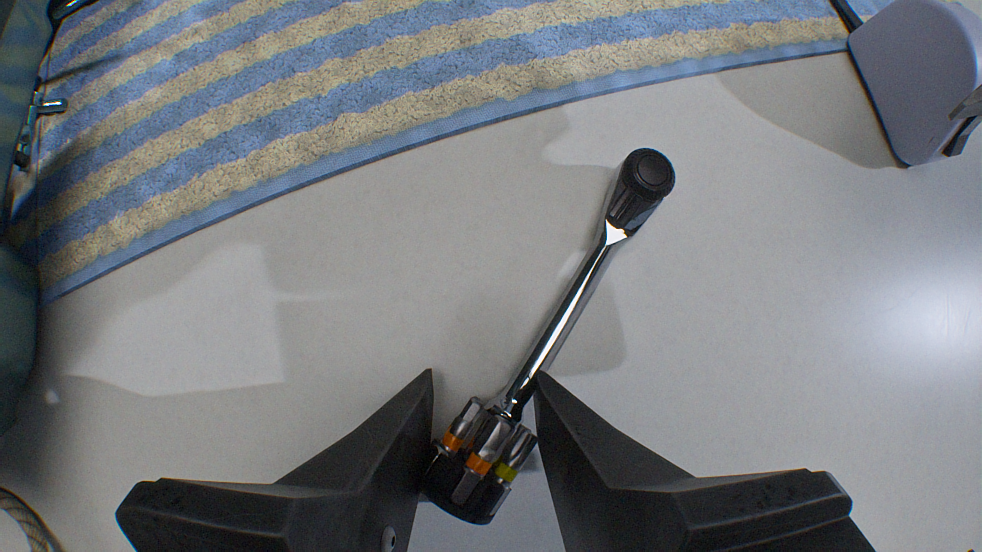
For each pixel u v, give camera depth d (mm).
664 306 136
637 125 145
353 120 137
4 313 100
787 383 134
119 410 123
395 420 91
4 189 98
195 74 139
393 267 135
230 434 125
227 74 139
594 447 80
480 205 138
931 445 132
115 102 136
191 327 129
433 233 137
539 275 136
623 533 61
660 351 134
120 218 130
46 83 137
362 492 67
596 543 73
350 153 136
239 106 137
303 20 143
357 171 139
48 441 119
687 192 142
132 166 133
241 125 136
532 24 145
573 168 141
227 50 140
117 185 131
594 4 148
